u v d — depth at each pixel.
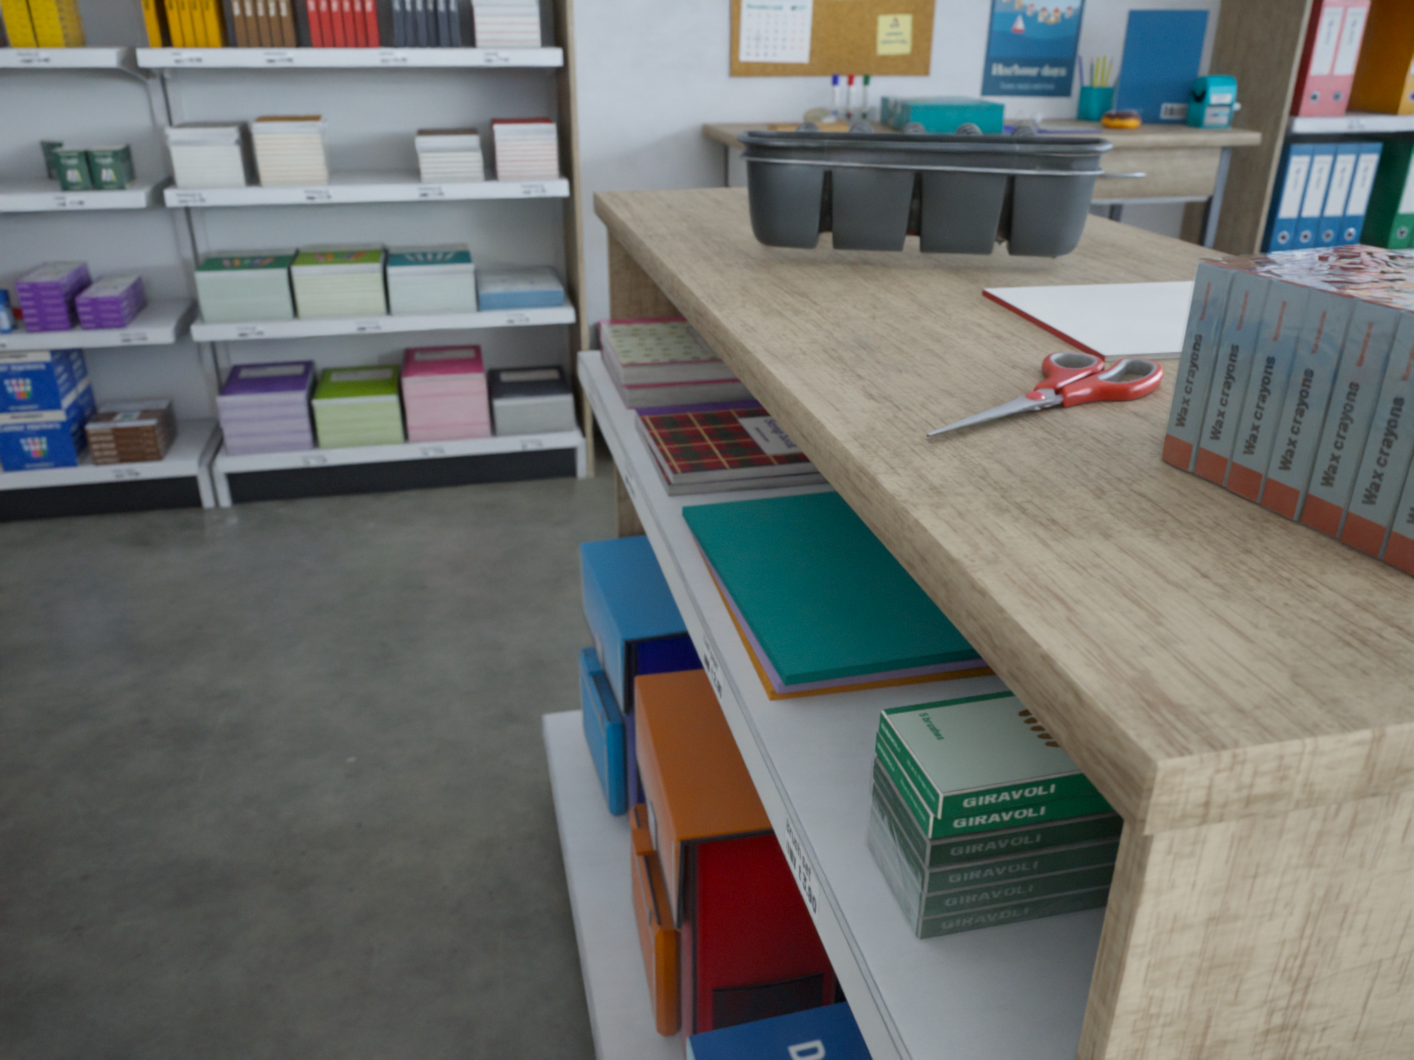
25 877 1.648
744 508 1.005
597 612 1.549
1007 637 0.437
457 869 1.668
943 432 0.616
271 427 2.839
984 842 0.547
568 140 2.819
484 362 3.231
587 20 2.958
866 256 1.101
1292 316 0.500
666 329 1.466
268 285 2.710
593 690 1.572
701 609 0.886
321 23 2.514
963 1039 0.512
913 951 0.560
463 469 3.019
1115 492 0.550
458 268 2.799
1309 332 0.493
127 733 1.981
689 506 1.009
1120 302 0.900
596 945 1.374
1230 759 0.355
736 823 1.068
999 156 0.977
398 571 2.568
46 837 1.729
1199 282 0.545
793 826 0.650
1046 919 0.580
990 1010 0.527
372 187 2.655
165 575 2.544
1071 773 0.537
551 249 3.141
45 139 2.750
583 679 1.654
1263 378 0.520
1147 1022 0.422
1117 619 0.433
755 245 1.152
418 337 3.158
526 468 3.060
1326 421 0.494
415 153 2.956
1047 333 0.831
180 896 1.614
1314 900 0.414
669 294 1.049
